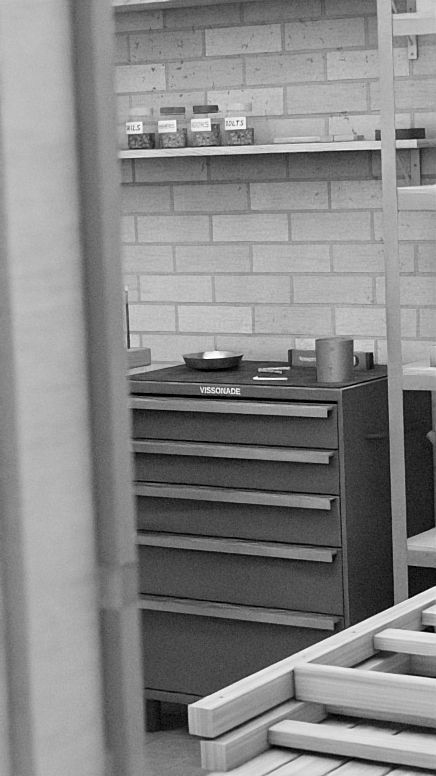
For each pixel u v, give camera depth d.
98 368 1.386
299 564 4.375
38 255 1.339
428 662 3.473
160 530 4.569
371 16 4.589
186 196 4.926
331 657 3.299
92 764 1.409
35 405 1.341
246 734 3.044
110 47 1.369
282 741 3.080
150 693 4.644
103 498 1.398
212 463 4.469
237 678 4.502
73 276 1.372
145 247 5.012
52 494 1.360
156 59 4.926
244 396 4.398
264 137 4.784
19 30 1.314
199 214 4.912
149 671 4.636
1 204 1.314
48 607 1.360
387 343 4.233
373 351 4.692
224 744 2.993
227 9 4.797
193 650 4.560
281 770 2.999
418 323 4.619
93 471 1.400
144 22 4.932
